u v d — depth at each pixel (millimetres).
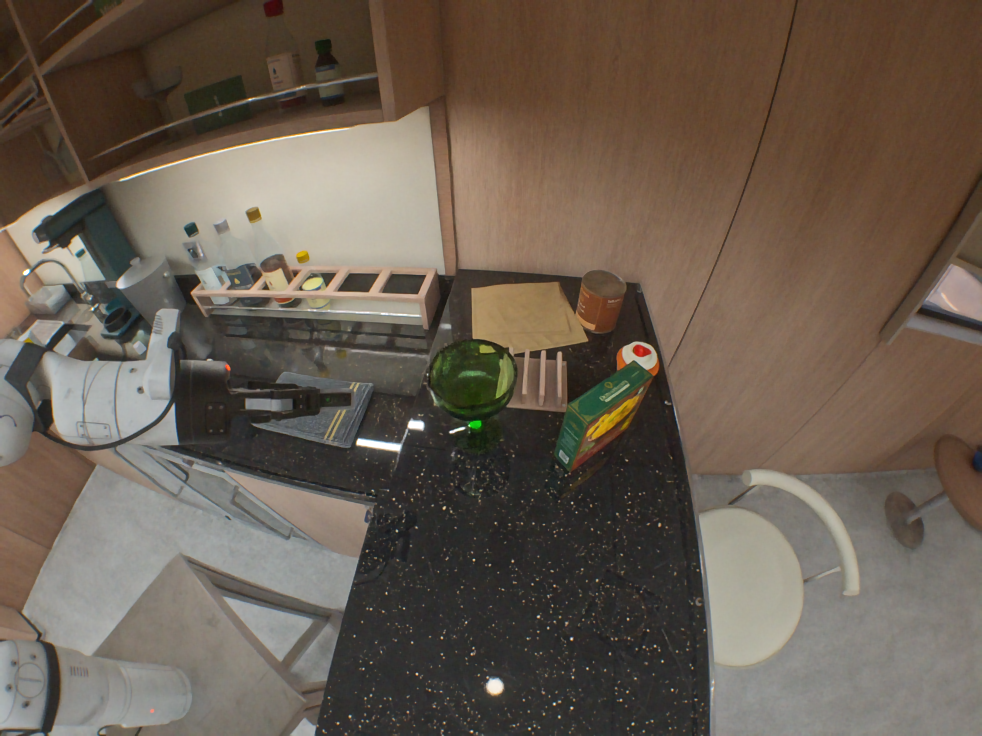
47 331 921
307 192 739
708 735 253
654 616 362
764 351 915
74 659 197
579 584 398
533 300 769
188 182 721
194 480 981
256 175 709
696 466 1447
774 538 626
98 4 278
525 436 549
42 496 1087
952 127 342
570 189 687
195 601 442
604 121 575
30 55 244
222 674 370
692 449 1346
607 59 491
